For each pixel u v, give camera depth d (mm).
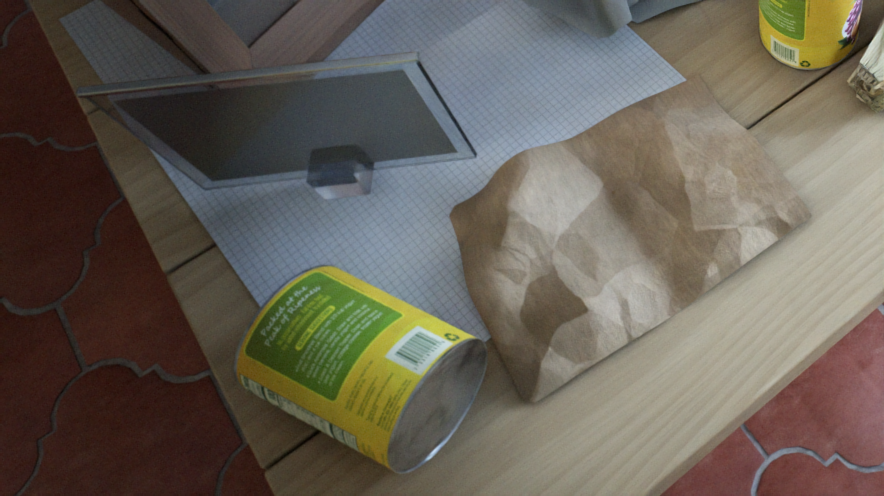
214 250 562
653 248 571
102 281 1389
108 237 1428
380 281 555
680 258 564
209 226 570
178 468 1250
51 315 1358
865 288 565
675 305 553
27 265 1399
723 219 571
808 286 564
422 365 457
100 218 1448
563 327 530
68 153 1506
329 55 644
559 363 523
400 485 494
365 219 577
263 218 574
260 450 501
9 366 1315
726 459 1283
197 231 569
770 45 650
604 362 534
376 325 470
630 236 576
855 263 574
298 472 495
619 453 507
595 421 516
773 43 643
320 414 456
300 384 456
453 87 633
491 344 537
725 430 526
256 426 507
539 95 632
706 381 530
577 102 630
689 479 1267
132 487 1235
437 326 484
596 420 516
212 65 560
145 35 647
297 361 457
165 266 556
